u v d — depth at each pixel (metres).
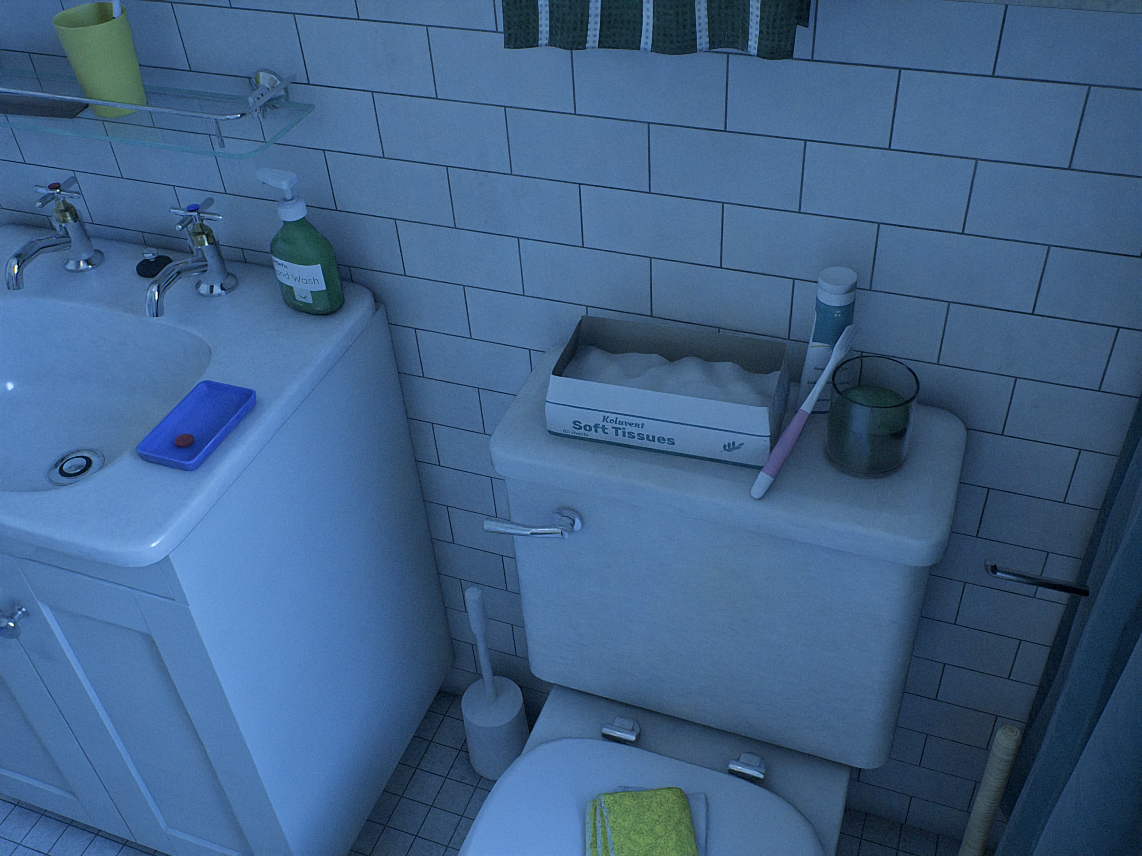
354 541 1.409
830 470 1.090
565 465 1.125
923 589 1.083
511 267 1.263
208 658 1.162
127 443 1.363
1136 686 0.758
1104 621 0.953
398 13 1.111
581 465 1.120
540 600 1.284
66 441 1.373
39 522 1.064
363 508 1.415
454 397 1.429
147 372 1.375
